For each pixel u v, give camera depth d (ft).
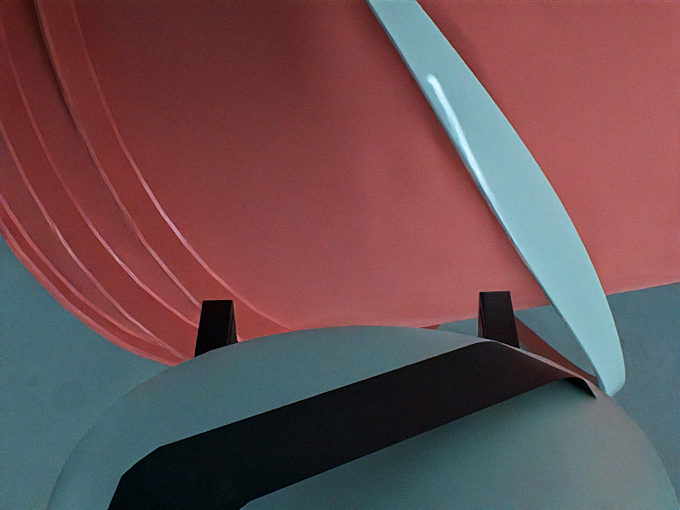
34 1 0.803
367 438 0.414
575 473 0.461
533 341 1.081
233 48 0.779
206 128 0.811
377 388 0.450
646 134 0.713
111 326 0.983
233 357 0.509
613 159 0.732
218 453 0.388
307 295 0.902
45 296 1.598
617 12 0.676
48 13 0.805
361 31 0.739
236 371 0.498
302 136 0.788
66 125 0.855
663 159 0.723
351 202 0.810
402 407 0.439
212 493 0.369
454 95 0.678
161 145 0.831
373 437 0.415
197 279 0.884
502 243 0.811
